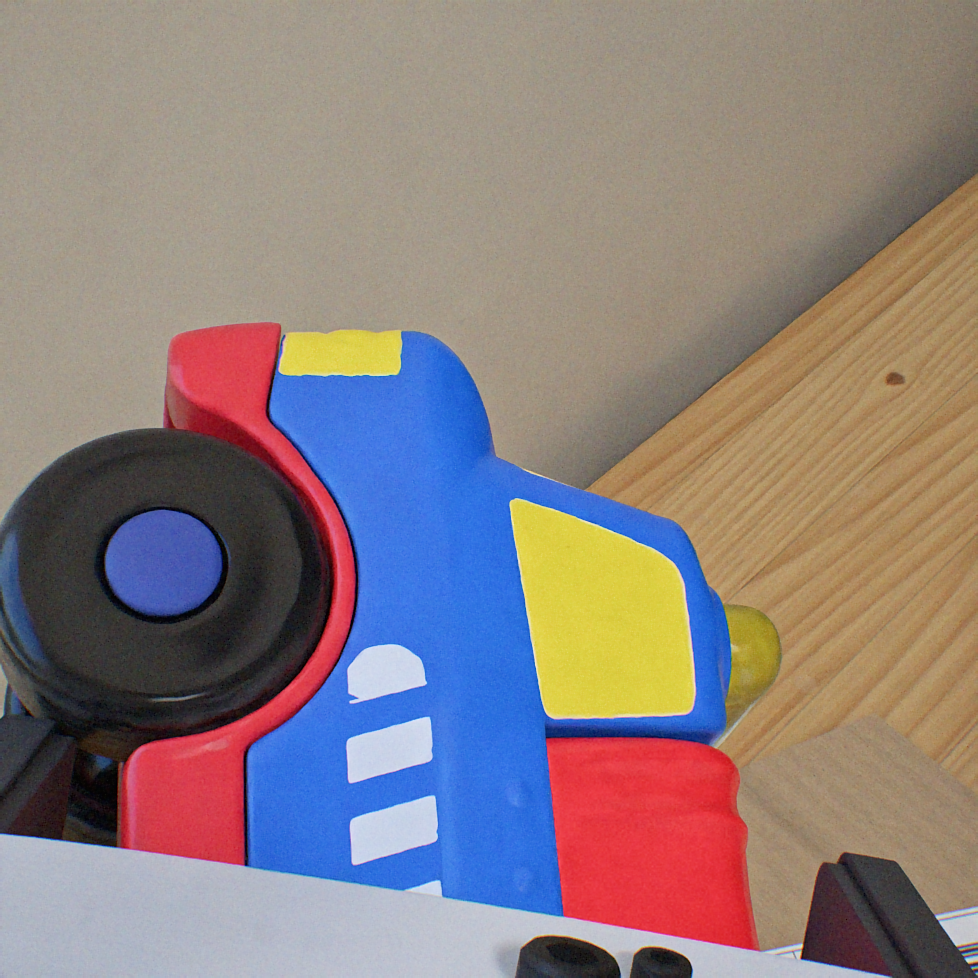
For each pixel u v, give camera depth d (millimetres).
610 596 198
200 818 177
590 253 579
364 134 430
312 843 178
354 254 462
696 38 540
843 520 664
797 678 618
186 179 386
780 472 674
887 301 739
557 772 187
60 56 333
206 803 178
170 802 177
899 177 789
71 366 397
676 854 187
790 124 646
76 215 365
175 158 379
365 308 484
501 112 475
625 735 194
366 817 180
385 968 108
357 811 180
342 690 185
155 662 181
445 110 452
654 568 201
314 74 398
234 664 182
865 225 796
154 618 184
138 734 180
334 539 192
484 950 113
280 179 414
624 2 490
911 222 850
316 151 418
